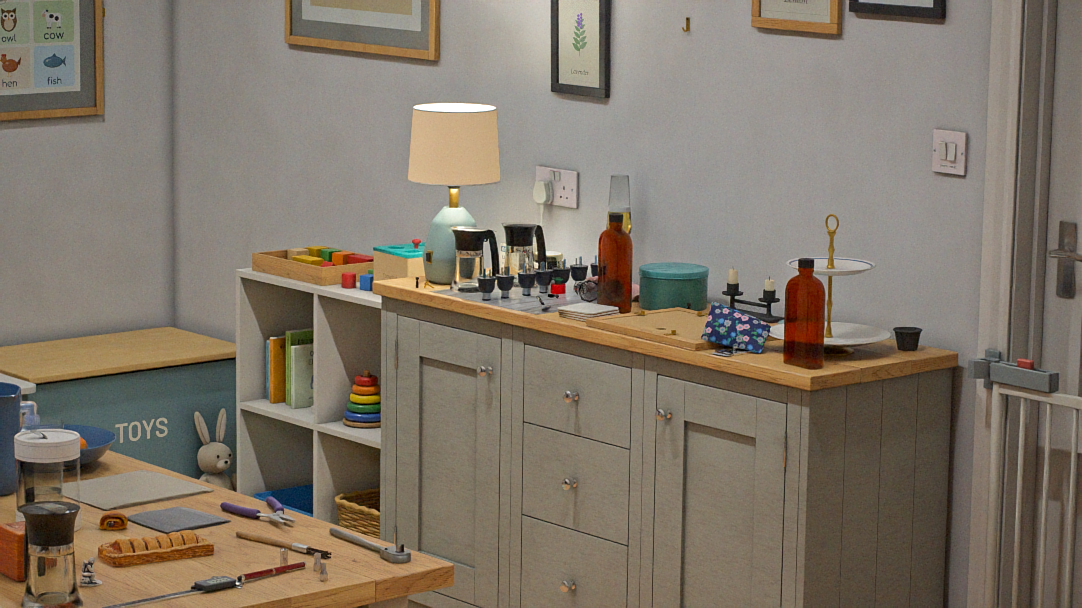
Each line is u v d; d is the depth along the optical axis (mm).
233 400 7609
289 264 6982
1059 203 5584
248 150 7593
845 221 5928
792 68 6002
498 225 6811
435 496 6405
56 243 7675
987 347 5638
